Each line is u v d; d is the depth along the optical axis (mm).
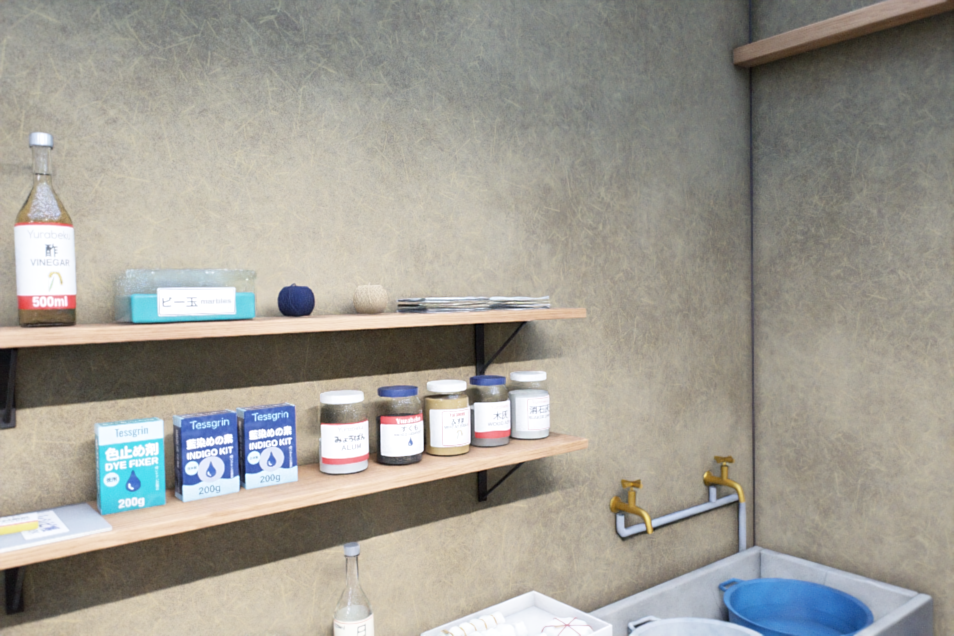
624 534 2028
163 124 1304
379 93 1570
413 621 1641
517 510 1825
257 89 1407
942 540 2011
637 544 2105
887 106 2084
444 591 1692
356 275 1542
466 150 1713
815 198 2260
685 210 2219
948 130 1964
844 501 2222
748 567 2351
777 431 2388
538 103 1849
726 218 2349
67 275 1099
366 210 1554
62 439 1214
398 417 1436
